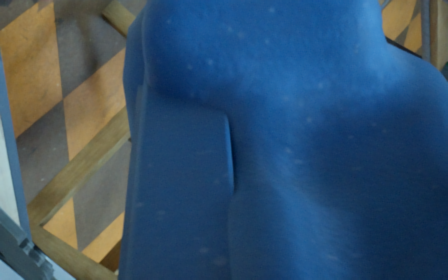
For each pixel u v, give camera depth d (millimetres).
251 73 63
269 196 52
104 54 2040
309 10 62
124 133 1799
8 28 1722
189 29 63
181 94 64
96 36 1977
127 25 1924
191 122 61
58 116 2020
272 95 62
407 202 53
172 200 53
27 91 1876
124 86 74
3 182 427
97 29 1966
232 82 63
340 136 61
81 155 1780
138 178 56
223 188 53
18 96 1860
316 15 62
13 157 422
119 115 1823
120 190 2455
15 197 442
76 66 1975
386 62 64
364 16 63
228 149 57
